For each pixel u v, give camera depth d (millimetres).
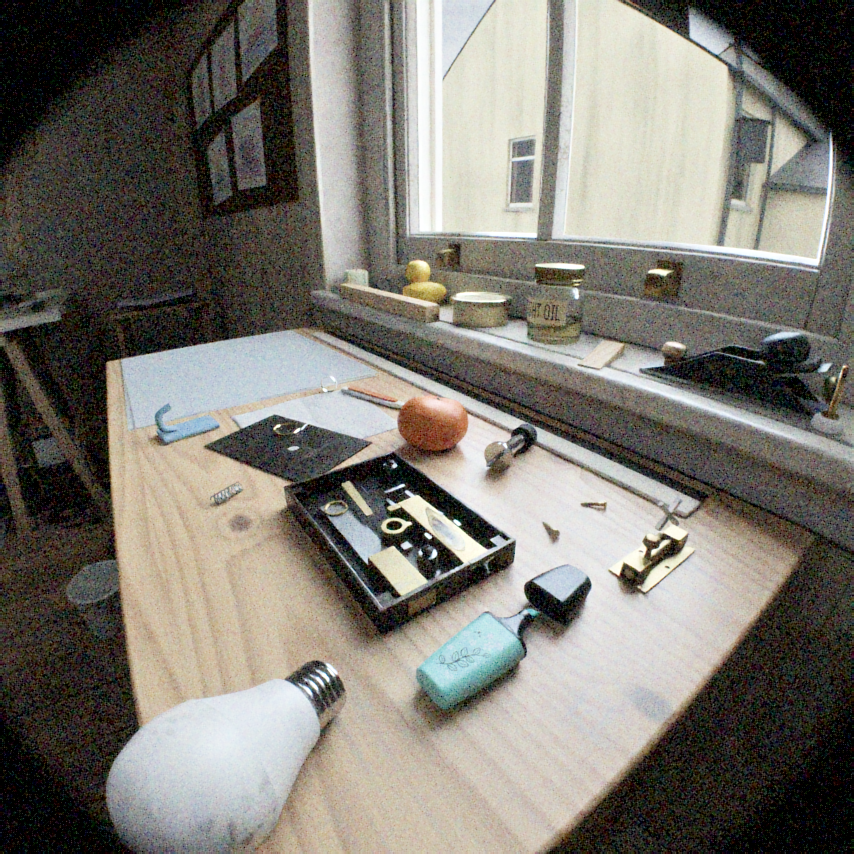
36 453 1699
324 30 760
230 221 1540
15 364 1309
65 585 1287
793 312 403
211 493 371
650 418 401
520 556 299
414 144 828
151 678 213
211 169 1576
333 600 265
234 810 123
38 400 1389
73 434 1778
